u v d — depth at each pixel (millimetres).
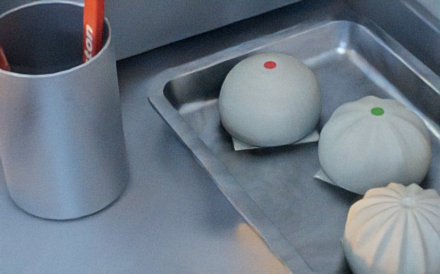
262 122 735
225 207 715
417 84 768
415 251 626
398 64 782
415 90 772
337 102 788
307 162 741
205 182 734
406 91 781
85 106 660
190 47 851
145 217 711
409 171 698
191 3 816
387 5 828
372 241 635
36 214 712
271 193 719
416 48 811
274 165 740
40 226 708
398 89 788
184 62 836
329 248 680
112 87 676
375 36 801
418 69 770
